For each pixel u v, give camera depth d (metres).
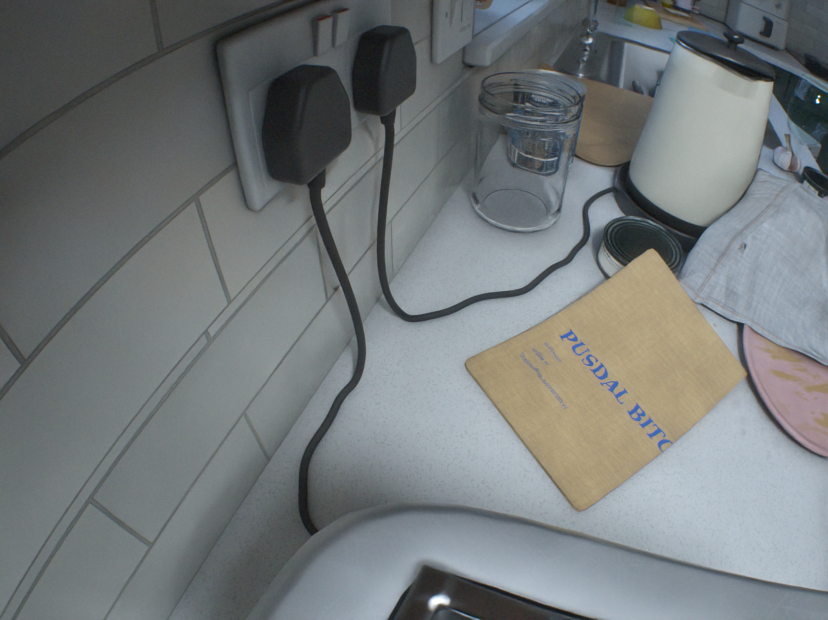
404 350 0.394
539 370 0.374
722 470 0.309
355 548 0.109
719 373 0.362
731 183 0.429
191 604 0.244
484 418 0.351
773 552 0.254
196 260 0.203
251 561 0.271
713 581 0.096
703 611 0.090
